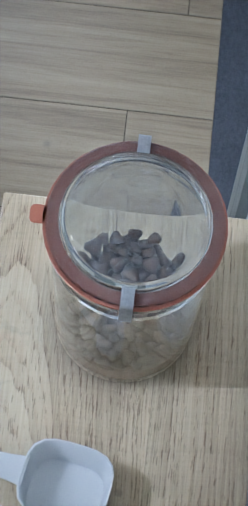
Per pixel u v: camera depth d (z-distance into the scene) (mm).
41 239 1232
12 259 1224
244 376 1193
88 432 1169
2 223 1236
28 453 1117
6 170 2363
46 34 2463
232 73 2450
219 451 1168
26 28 2466
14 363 1189
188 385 1188
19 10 2479
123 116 2410
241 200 1468
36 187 2354
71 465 1156
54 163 2371
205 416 1179
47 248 1027
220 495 1154
